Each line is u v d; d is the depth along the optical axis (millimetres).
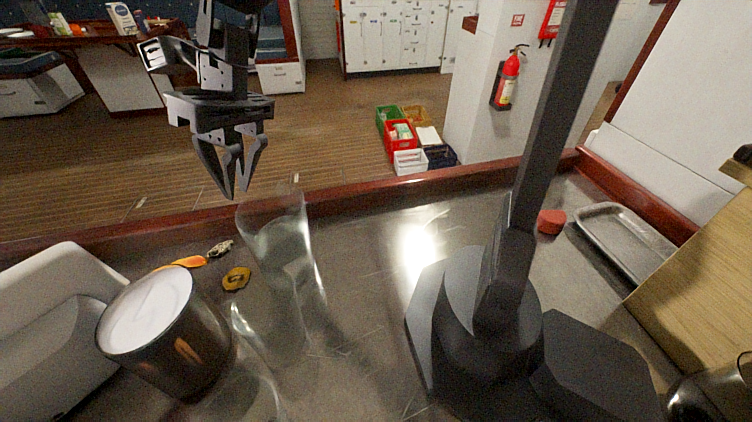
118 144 2397
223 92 288
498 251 219
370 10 3312
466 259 327
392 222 487
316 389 298
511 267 213
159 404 285
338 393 296
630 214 489
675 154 464
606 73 2086
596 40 135
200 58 279
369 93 3407
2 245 381
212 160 302
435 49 3824
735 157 258
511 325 269
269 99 360
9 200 1842
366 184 500
